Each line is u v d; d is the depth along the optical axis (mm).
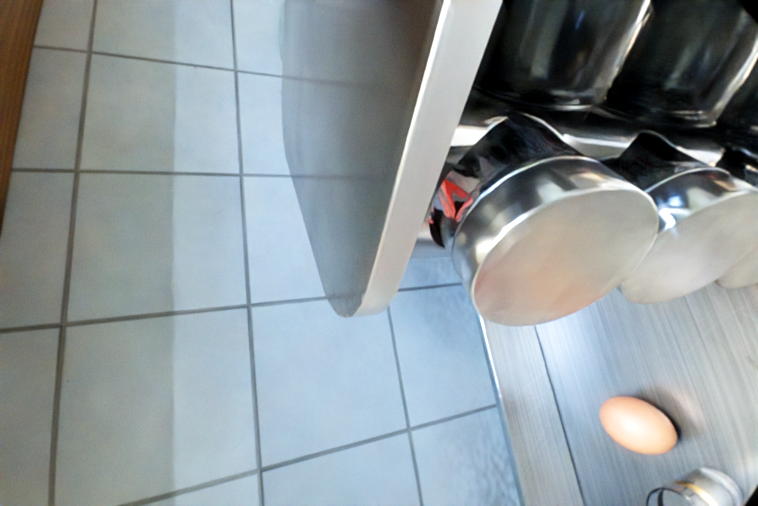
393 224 73
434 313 410
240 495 291
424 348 391
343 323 369
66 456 262
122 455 274
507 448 377
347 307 102
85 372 282
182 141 372
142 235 329
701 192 101
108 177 335
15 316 278
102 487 264
